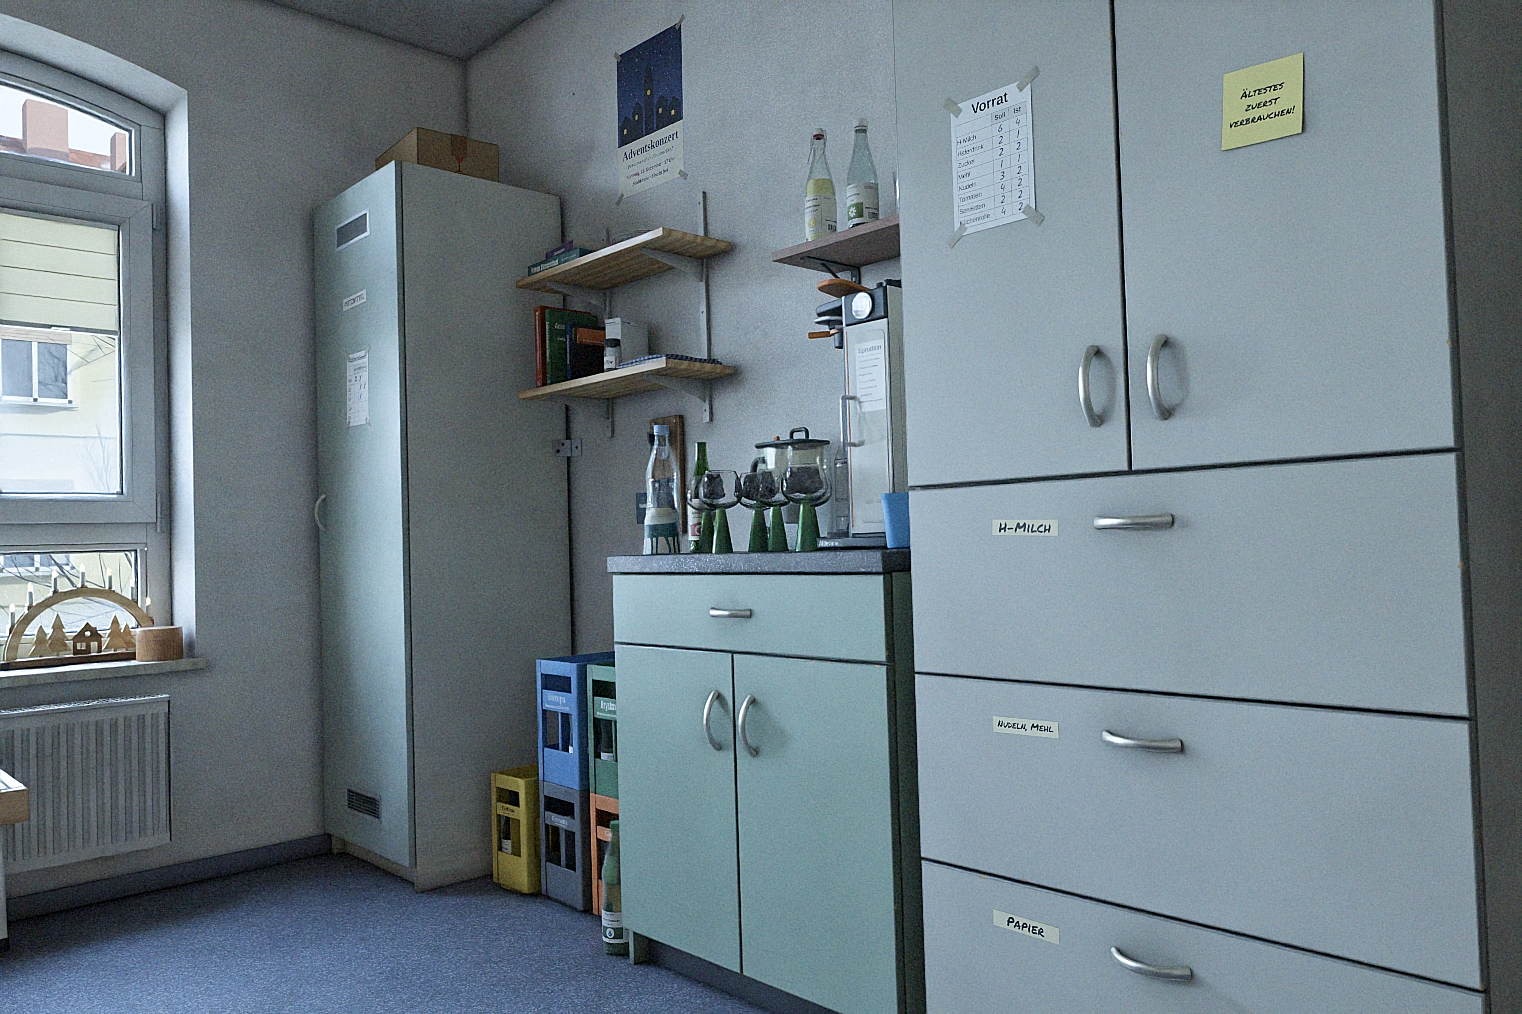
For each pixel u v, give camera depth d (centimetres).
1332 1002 133.6
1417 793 126.8
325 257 334.8
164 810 296.5
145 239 329.7
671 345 299.9
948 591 175.5
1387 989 129.2
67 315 316.7
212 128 324.5
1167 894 148.9
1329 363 133.7
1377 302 129.8
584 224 330.2
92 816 284.9
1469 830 123.0
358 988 232.0
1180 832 147.6
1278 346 138.1
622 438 316.4
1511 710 134.3
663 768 229.2
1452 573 124.2
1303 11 135.8
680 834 225.2
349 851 336.4
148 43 313.5
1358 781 131.4
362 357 315.2
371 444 311.1
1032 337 164.1
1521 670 138.4
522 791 289.9
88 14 303.4
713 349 287.1
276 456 333.2
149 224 330.6
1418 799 126.8
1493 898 125.5
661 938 229.8
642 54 309.0
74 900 291.4
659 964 240.3
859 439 207.4
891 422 202.3
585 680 277.1
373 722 310.6
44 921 281.6
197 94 322.0
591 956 246.2
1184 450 147.0
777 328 269.5
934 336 177.5
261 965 246.8
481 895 292.1
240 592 324.5
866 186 231.9
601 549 324.1
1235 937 142.2
